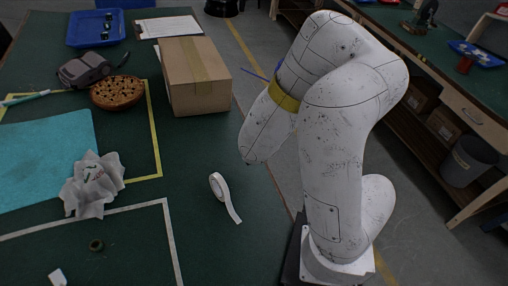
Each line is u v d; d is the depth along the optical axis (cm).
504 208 182.8
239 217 70.2
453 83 143.2
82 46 112.9
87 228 61.9
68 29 117.6
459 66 150.8
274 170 178.1
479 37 190.8
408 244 153.8
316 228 36.0
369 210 39.3
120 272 56.5
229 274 60.2
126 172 74.6
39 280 53.8
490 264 151.8
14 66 99.0
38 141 76.4
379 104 29.2
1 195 64.4
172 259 60.5
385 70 31.2
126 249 60.3
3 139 75.5
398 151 208.2
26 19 123.6
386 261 145.0
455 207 177.3
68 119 84.1
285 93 40.1
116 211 66.2
